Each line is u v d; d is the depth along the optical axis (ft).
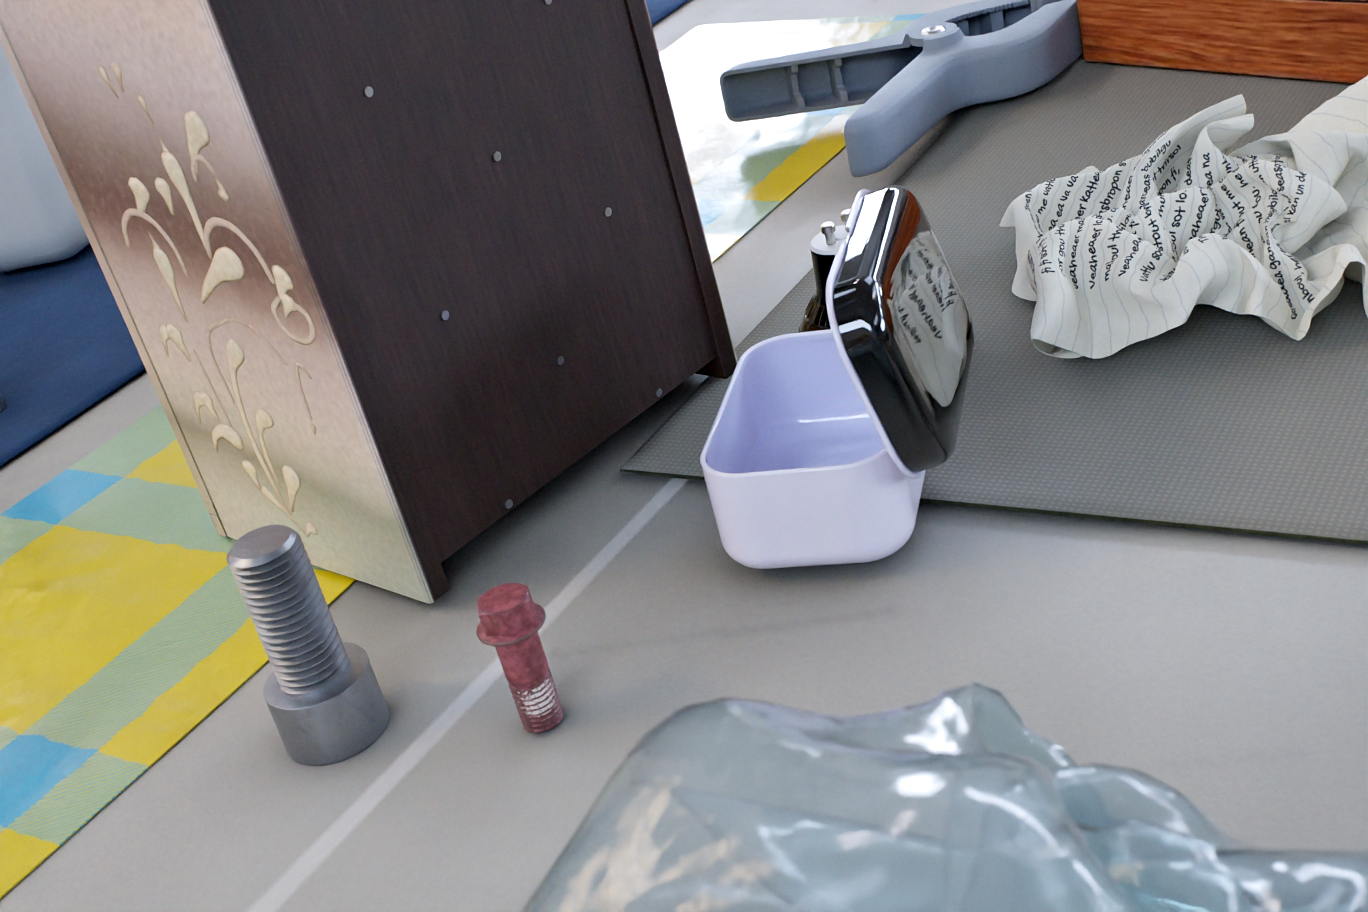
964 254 2.251
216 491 2.016
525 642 1.564
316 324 1.685
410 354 1.758
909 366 1.586
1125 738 1.435
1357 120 2.112
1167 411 1.824
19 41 1.773
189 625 1.915
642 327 1.992
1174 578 1.600
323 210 1.657
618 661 1.682
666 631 1.707
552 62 1.834
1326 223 2.016
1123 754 1.419
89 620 1.973
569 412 1.930
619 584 1.796
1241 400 1.811
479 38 1.759
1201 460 1.734
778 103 2.822
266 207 1.635
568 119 1.862
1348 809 1.319
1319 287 1.923
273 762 1.671
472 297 1.804
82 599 2.018
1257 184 2.013
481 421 1.839
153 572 2.034
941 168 2.513
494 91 1.784
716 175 2.710
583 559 1.853
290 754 1.663
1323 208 1.988
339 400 1.730
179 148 1.681
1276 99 2.449
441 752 1.624
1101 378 1.911
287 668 1.621
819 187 2.583
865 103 2.507
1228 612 1.542
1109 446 1.792
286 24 1.598
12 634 1.986
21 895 1.589
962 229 2.317
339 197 1.668
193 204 1.718
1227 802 1.350
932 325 1.679
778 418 1.942
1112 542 1.668
